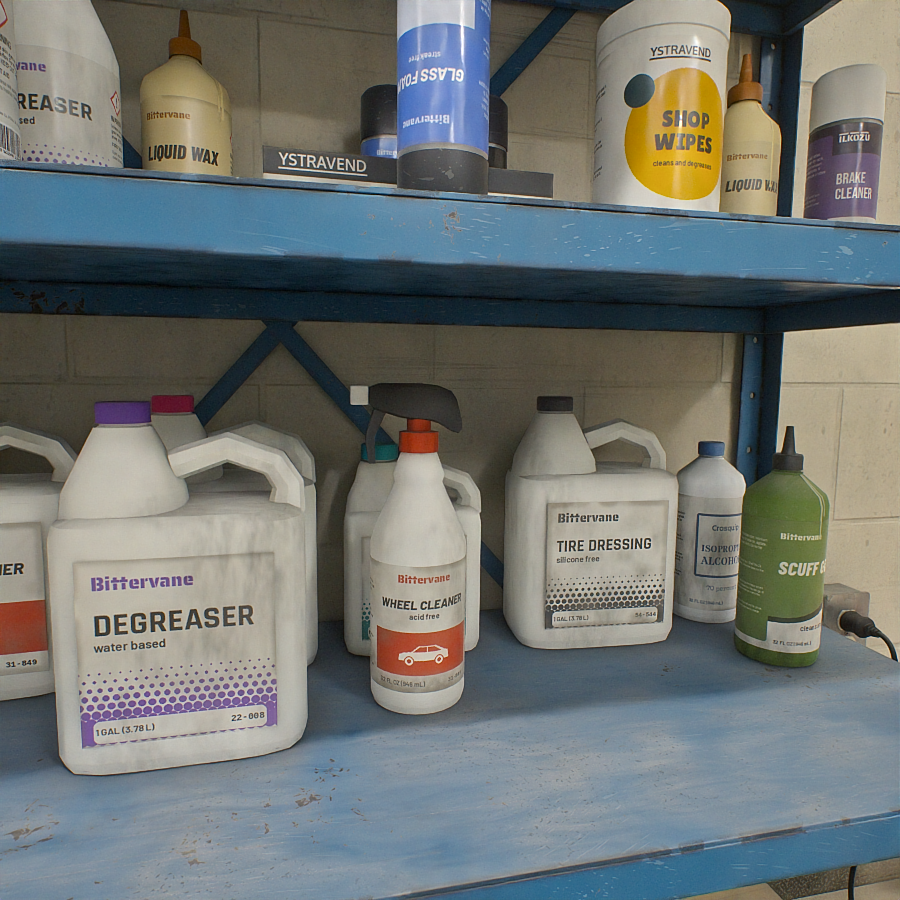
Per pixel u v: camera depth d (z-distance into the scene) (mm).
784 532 675
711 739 552
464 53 425
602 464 786
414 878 397
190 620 491
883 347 963
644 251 375
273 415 779
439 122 426
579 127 825
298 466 686
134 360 739
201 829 437
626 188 543
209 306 725
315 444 794
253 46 731
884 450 984
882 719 587
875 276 412
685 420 903
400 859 412
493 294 764
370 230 340
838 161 631
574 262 367
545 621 716
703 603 807
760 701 618
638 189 538
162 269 601
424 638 576
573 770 507
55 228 308
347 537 695
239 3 723
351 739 546
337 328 785
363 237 340
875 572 1005
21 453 724
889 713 598
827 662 703
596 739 550
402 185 445
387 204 340
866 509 988
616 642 735
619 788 486
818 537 675
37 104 479
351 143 766
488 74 445
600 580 721
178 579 486
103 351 731
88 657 477
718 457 815
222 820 446
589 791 482
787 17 836
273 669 510
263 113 741
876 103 621
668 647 738
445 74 423
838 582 991
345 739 546
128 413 503
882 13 903
